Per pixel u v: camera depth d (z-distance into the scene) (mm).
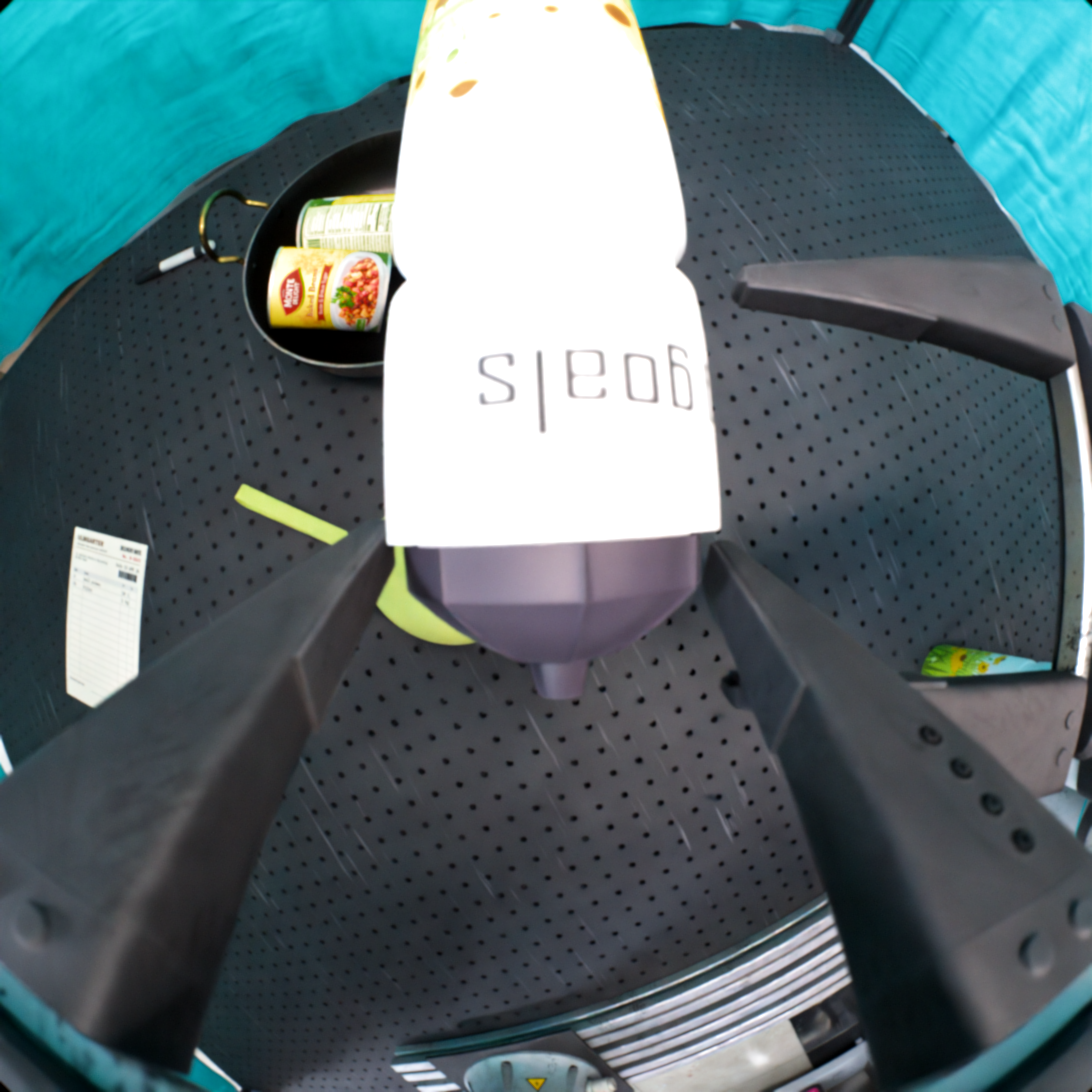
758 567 89
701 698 434
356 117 468
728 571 89
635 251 70
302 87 411
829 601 436
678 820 421
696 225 459
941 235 473
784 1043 1067
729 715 428
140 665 422
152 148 359
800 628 70
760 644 73
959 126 458
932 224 471
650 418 70
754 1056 1063
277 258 337
